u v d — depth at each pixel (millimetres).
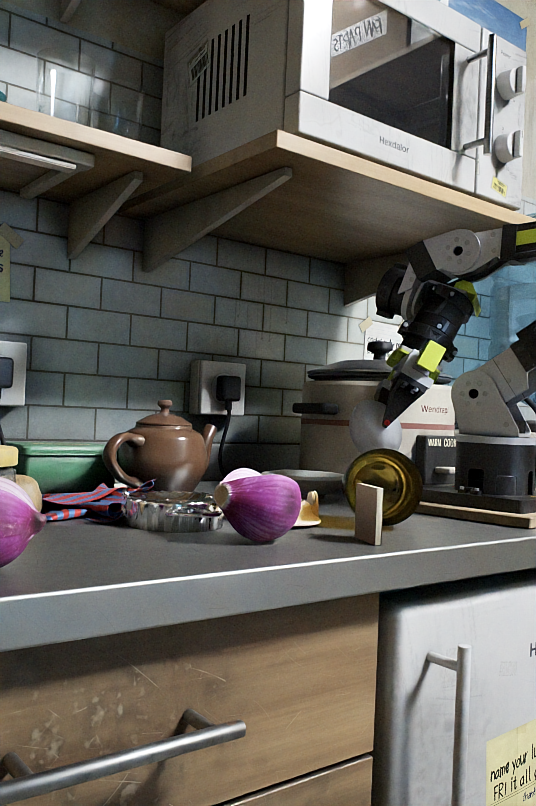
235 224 1134
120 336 1108
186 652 530
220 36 980
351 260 1355
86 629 451
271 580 538
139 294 1126
